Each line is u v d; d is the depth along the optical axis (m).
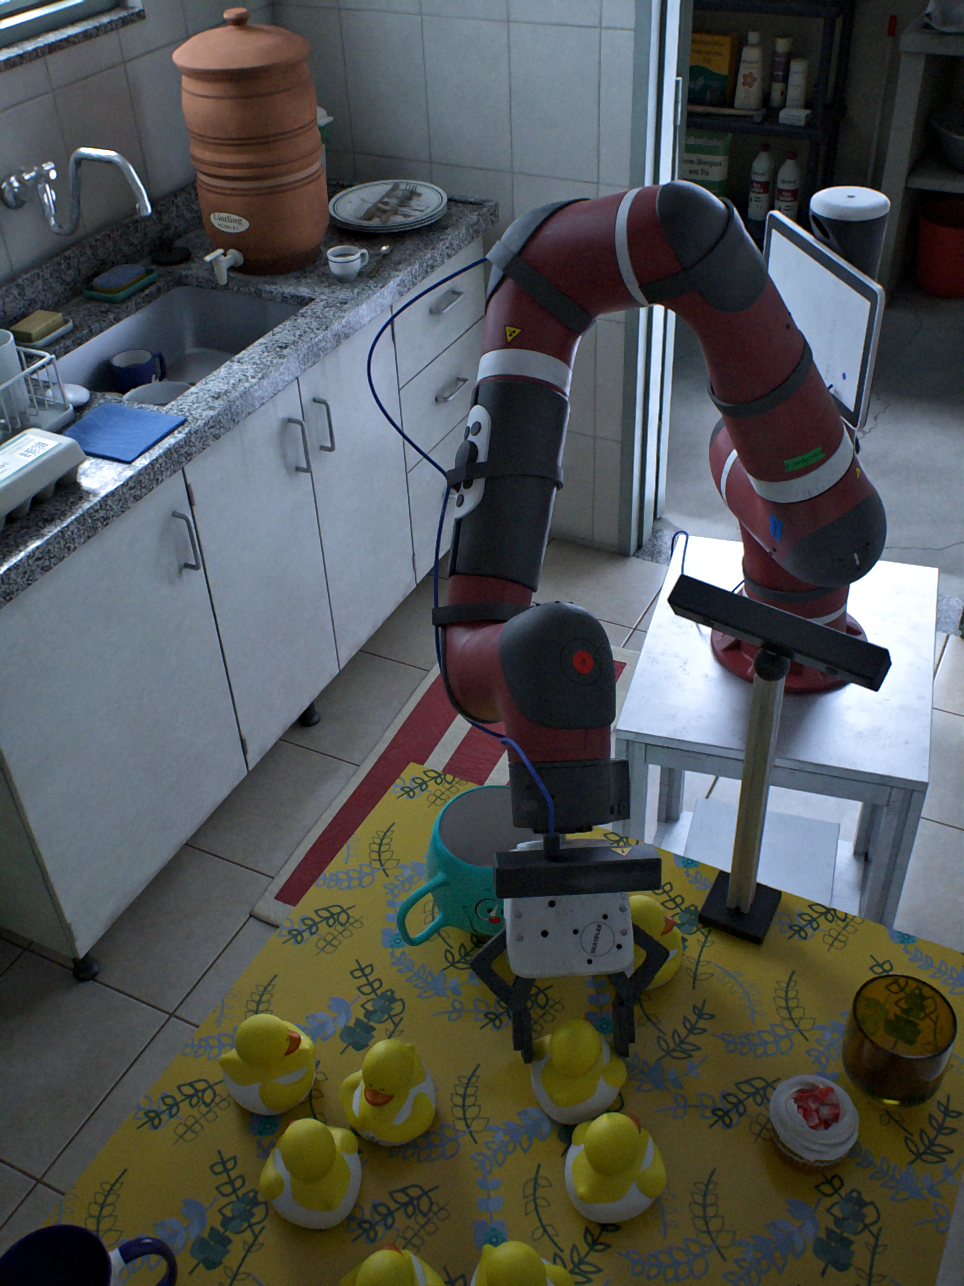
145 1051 2.121
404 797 1.284
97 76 2.363
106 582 1.936
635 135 2.554
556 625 0.999
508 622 1.039
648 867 0.942
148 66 2.473
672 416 3.741
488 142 2.713
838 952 1.113
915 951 1.111
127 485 1.873
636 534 3.179
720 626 0.966
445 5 2.582
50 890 2.018
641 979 1.012
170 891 2.392
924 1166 0.957
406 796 1.285
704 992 1.087
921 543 3.180
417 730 2.707
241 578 2.263
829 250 1.373
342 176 2.929
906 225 4.235
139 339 2.447
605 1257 0.914
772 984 1.090
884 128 4.458
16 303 2.295
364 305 2.341
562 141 2.636
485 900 1.074
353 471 2.523
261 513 2.267
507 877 0.935
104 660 1.978
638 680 1.685
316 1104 1.019
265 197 2.345
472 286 2.785
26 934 2.158
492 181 2.762
